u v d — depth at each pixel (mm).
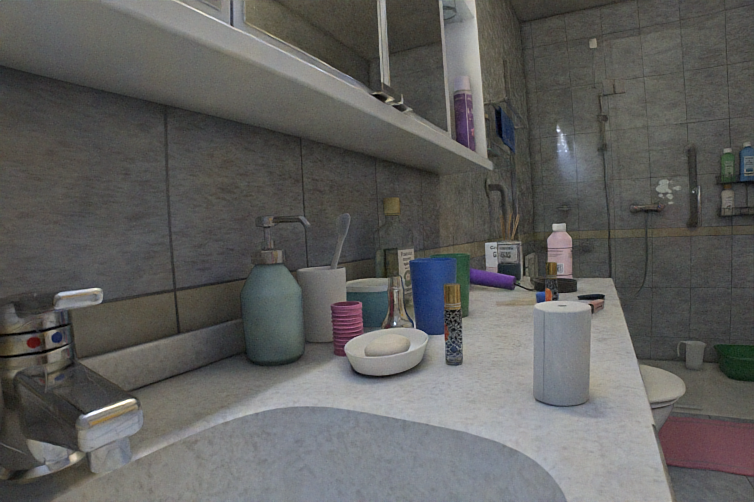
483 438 287
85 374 232
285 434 358
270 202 600
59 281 345
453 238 1333
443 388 378
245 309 466
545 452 253
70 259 354
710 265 2442
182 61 332
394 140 715
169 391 390
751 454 1460
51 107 337
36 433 215
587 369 318
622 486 207
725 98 2320
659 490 199
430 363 454
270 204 600
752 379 2116
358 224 817
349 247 788
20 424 228
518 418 304
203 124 492
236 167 541
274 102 468
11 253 311
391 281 536
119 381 377
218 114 494
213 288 506
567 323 311
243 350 526
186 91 404
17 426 229
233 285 536
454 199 1348
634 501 193
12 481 227
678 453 1523
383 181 913
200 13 299
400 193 988
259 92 430
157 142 436
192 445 305
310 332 568
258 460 345
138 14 255
